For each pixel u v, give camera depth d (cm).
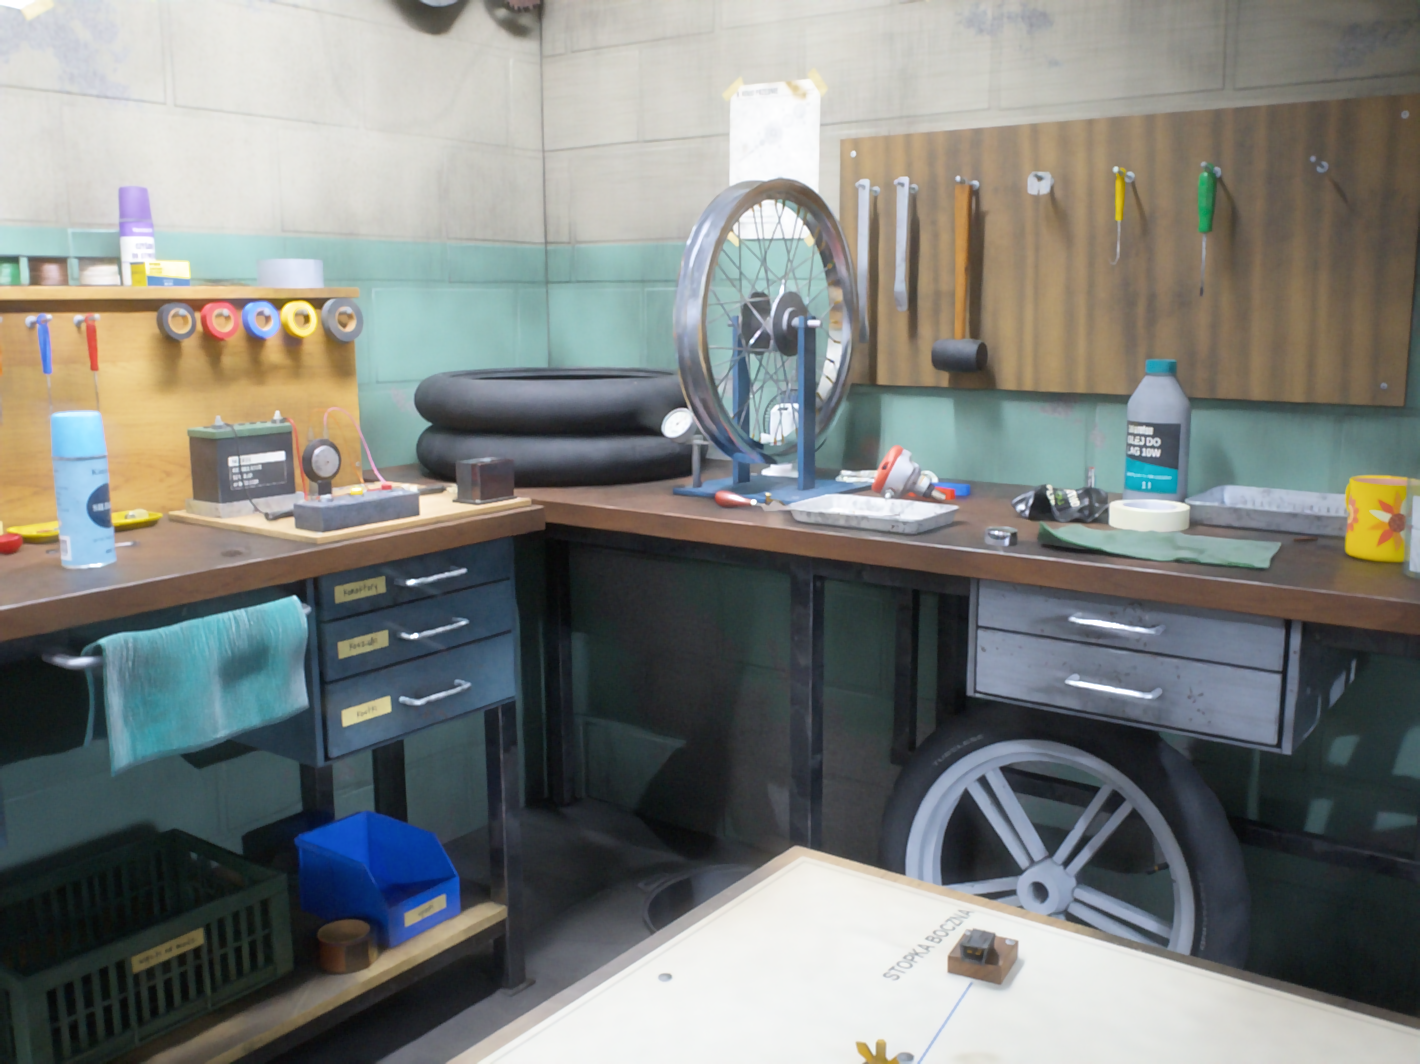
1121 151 215.1
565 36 282.5
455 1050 207.5
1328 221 198.4
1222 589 156.4
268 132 234.1
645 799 301.2
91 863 200.8
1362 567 162.2
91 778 218.7
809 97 249.3
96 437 162.4
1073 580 167.3
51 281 189.6
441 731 283.3
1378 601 146.4
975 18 228.3
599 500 218.3
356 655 188.5
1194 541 176.7
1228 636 160.0
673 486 234.3
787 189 217.5
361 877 209.2
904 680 217.8
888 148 239.6
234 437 195.0
